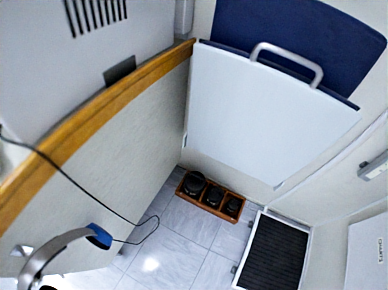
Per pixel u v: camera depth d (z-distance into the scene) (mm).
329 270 507
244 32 314
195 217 828
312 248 701
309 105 272
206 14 363
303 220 811
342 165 457
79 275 561
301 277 597
